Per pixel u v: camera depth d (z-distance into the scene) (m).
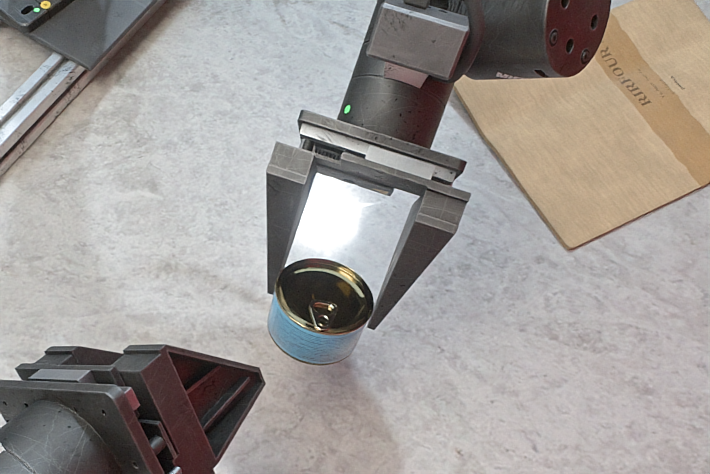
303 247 0.597
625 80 0.664
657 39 0.681
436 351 0.565
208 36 0.680
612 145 0.637
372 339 0.567
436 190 0.383
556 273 0.593
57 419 0.283
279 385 0.551
